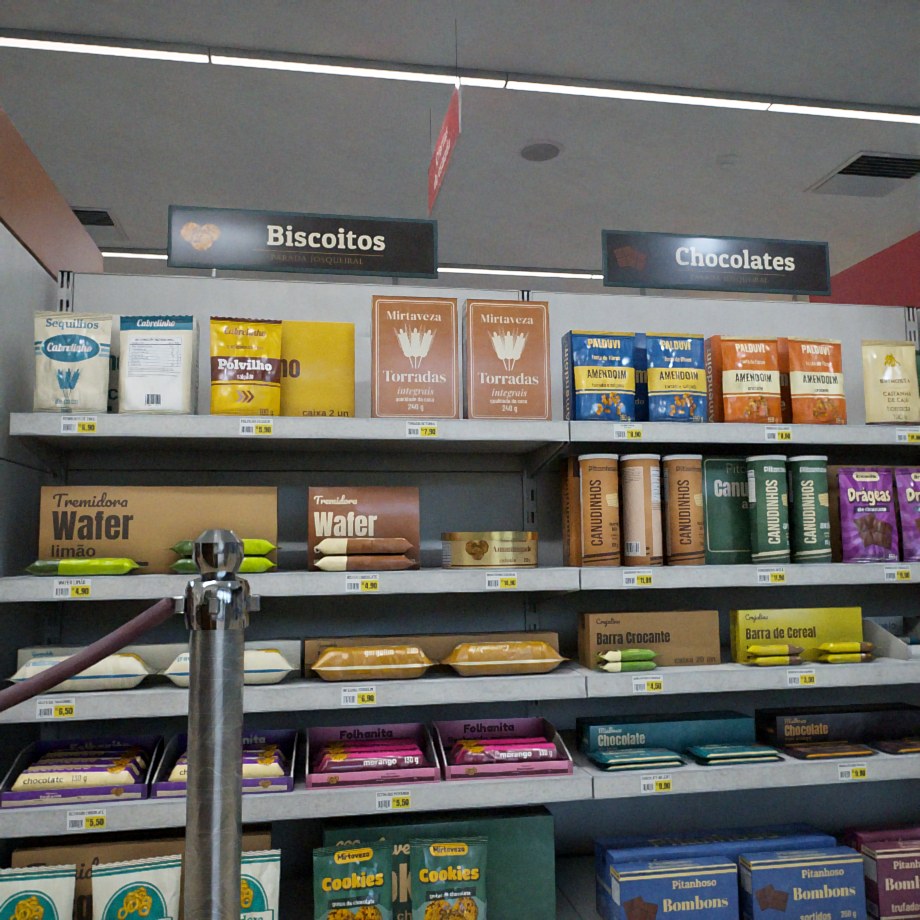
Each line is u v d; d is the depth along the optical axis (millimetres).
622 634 1611
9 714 1354
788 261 2121
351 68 3145
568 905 1595
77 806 1346
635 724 1621
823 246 2143
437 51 3109
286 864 1749
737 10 2891
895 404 1785
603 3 2846
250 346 1579
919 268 2157
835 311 2104
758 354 1761
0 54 3095
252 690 1422
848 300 2439
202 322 1833
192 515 1538
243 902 1333
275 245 1901
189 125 3628
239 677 992
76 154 3879
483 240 5026
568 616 1906
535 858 1474
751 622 1658
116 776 1381
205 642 975
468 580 1525
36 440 1584
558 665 1619
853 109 3498
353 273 1926
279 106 3481
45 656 1421
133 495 1524
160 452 1790
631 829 1881
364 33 2995
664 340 1730
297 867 1752
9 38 2940
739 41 3070
